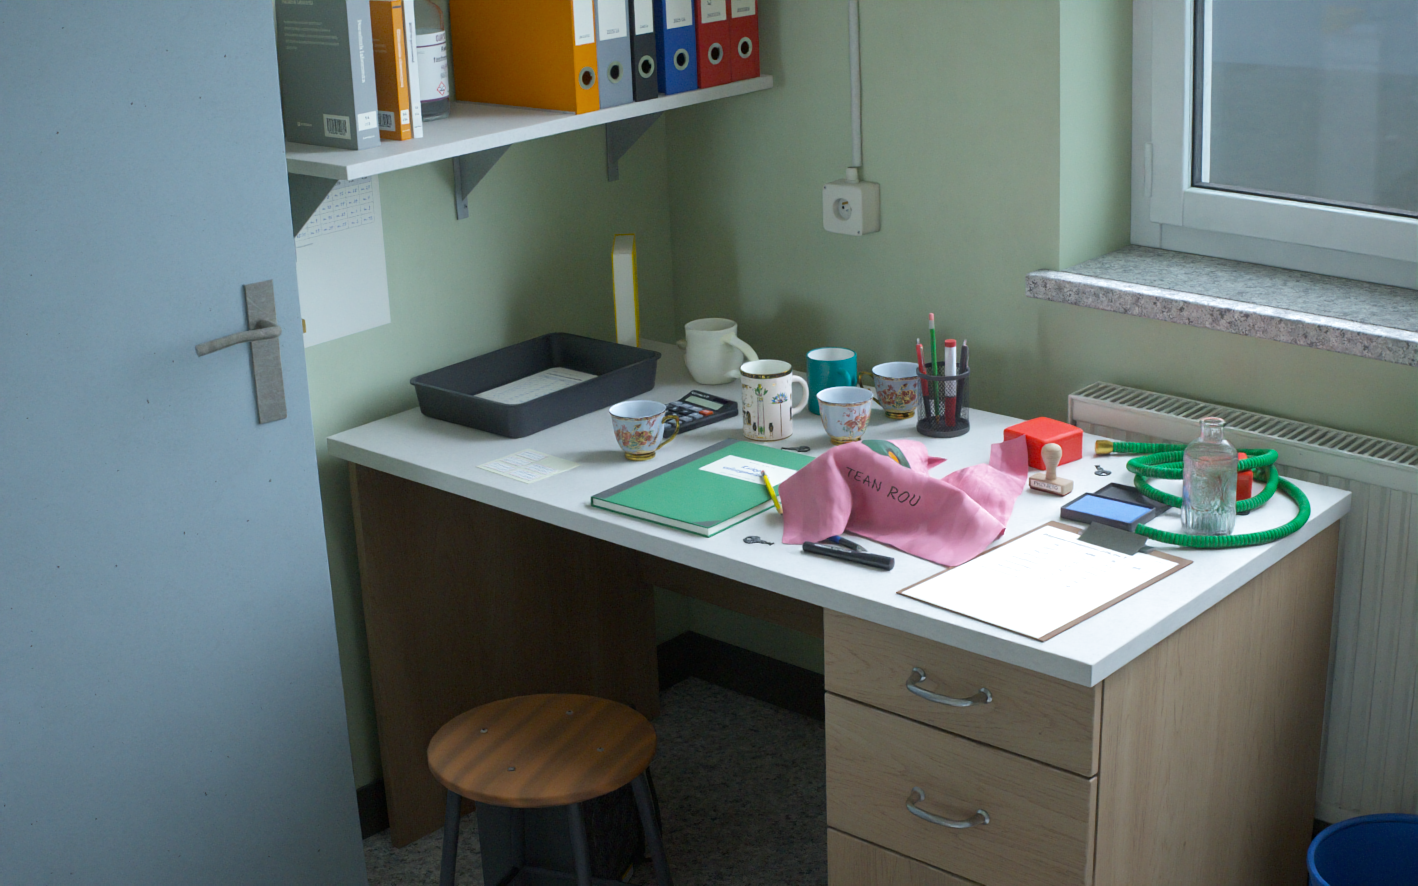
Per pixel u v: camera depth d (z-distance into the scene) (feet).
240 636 9.188
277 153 8.688
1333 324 9.214
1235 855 8.862
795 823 11.283
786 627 11.472
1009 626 7.696
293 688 9.426
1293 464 9.263
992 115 10.371
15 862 8.772
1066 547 8.434
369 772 11.240
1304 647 8.957
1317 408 9.544
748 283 11.891
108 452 8.571
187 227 8.527
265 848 9.552
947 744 8.093
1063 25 9.953
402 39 9.471
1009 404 10.831
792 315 11.725
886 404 10.163
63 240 8.206
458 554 11.067
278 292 8.866
